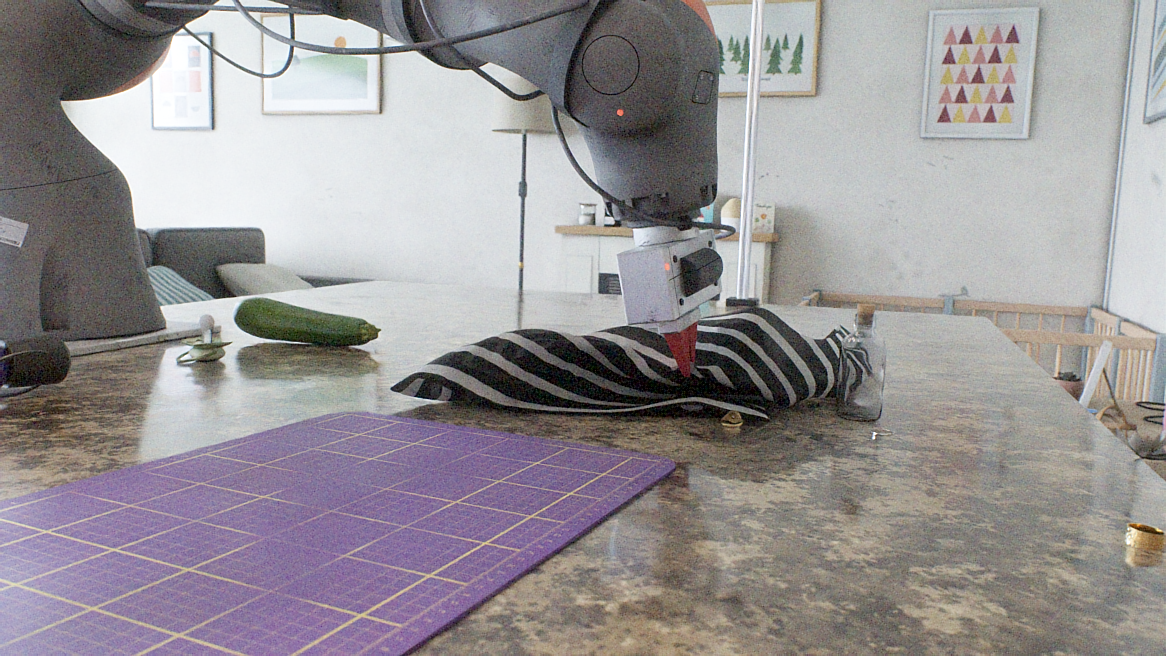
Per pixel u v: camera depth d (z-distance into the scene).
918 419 0.833
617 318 1.552
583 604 0.417
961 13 3.712
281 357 1.052
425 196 4.592
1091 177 3.646
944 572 0.469
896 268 3.919
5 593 0.401
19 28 1.013
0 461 0.608
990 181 3.765
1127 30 3.550
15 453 0.628
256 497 0.544
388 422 0.743
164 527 0.489
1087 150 3.640
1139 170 3.313
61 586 0.411
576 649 0.374
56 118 1.058
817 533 0.522
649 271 0.747
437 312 1.553
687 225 0.772
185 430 0.706
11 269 1.043
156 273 3.779
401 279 4.688
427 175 4.576
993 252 3.791
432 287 2.032
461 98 4.472
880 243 3.929
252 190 4.916
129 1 0.924
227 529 0.489
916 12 3.783
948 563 0.482
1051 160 3.685
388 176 4.646
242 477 0.582
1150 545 0.510
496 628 0.390
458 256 4.571
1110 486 0.636
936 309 3.886
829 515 0.554
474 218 4.520
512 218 4.456
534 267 4.448
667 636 0.388
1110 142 3.611
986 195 3.775
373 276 4.738
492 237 4.501
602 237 4.092
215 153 4.966
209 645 0.361
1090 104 3.619
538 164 4.383
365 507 0.533
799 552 0.491
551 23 0.703
